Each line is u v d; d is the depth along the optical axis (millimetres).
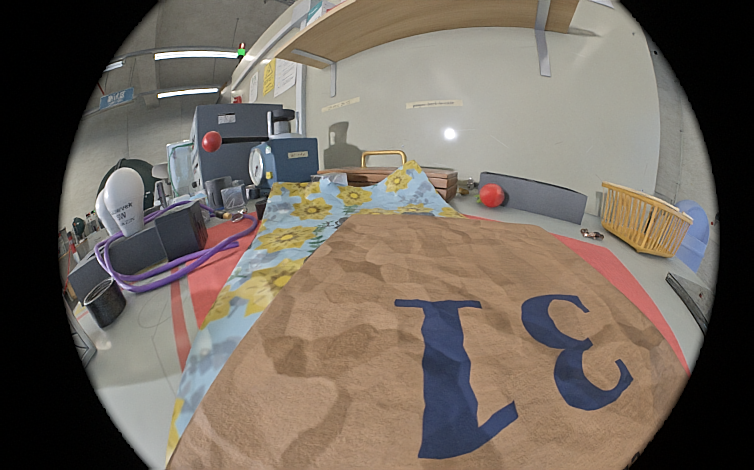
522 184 253
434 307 85
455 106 384
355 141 572
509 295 87
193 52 707
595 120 209
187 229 117
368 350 64
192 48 660
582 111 220
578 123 239
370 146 552
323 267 112
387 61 407
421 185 267
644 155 148
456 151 431
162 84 1122
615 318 52
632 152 171
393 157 528
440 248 139
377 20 268
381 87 453
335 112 566
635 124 137
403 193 272
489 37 253
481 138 386
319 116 607
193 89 1435
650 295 55
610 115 177
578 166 277
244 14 848
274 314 74
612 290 72
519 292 88
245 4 686
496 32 236
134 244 83
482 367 54
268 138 371
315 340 66
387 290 97
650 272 77
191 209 120
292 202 226
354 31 309
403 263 120
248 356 52
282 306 79
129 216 80
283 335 65
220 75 2031
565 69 197
